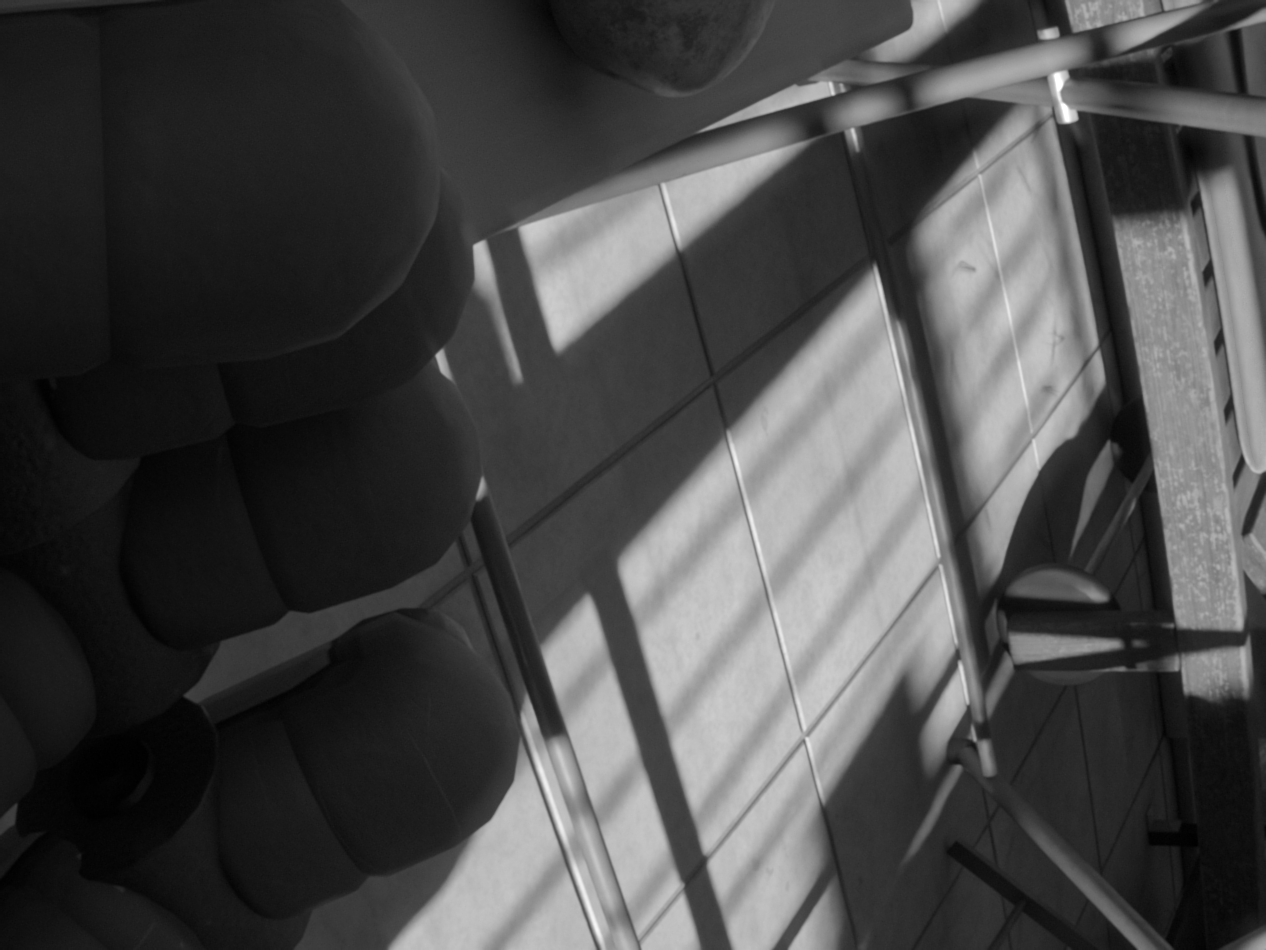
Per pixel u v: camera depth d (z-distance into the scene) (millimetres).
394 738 73
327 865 73
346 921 896
